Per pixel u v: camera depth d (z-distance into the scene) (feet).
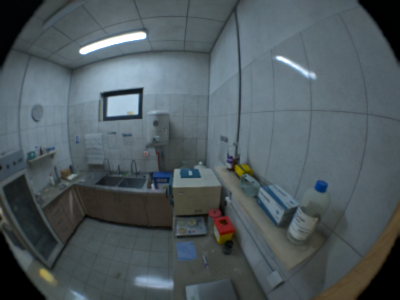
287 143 1.667
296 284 0.713
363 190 0.409
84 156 6.396
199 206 4.169
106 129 6.399
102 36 3.046
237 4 2.214
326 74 0.786
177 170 5.270
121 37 3.484
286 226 1.121
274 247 0.874
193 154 7.676
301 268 0.826
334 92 0.751
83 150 6.299
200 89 6.882
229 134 4.131
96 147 6.436
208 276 1.931
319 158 1.073
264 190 1.553
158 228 6.429
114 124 6.445
